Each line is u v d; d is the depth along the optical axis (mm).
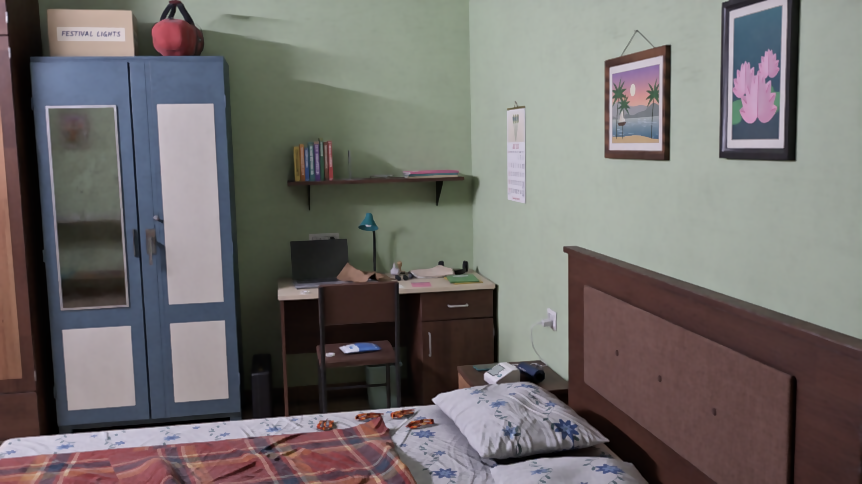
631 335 2624
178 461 2551
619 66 2779
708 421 2169
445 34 4862
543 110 3612
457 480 2385
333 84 4775
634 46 2682
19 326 4046
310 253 4686
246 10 4643
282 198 4793
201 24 4607
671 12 2426
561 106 3385
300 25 4705
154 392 4286
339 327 4889
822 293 1804
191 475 2439
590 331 2972
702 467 2211
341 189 4850
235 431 2837
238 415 4403
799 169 1865
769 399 1891
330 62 4759
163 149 4160
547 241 3635
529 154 3837
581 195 3206
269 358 4712
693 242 2356
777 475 1873
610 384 2811
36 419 4110
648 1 2570
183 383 4306
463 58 4897
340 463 2505
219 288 4286
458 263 5029
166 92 4135
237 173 4731
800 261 1876
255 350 4861
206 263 4260
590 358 2984
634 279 2624
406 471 2353
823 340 1696
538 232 3755
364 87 4810
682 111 2387
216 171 4219
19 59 4051
